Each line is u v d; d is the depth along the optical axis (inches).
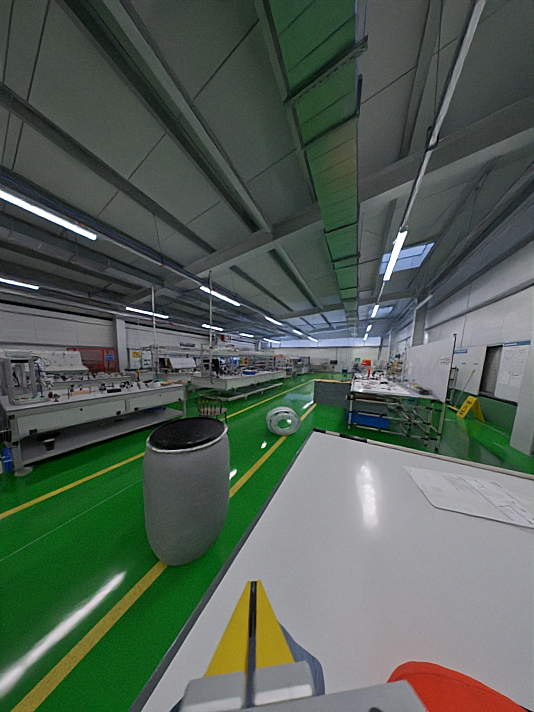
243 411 142.96
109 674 23.90
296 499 20.88
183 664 9.53
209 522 36.81
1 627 27.82
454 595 12.56
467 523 18.19
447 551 15.46
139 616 29.28
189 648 10.05
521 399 88.66
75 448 73.49
